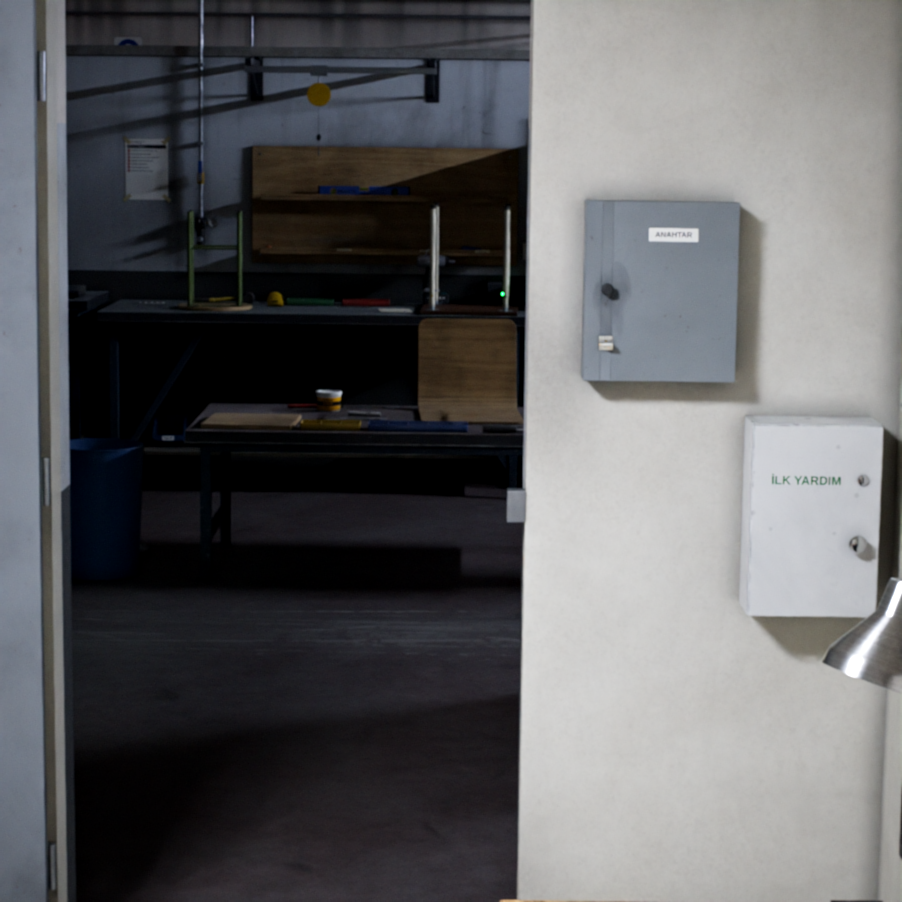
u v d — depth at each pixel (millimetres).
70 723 4449
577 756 4281
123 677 6936
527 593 4236
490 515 9949
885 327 4161
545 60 4093
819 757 4280
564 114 4107
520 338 10987
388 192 10814
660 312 4083
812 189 4125
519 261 10933
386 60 10796
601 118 4108
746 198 4128
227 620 7761
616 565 4227
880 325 4160
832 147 4114
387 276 10946
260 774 5914
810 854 4307
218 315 10215
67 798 4422
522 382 11018
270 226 10893
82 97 10827
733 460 4198
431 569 8709
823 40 4086
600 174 4123
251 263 10939
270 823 5496
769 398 4181
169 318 10217
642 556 4225
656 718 4270
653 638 4247
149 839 5358
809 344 4166
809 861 4309
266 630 7614
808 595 4100
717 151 4116
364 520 9782
